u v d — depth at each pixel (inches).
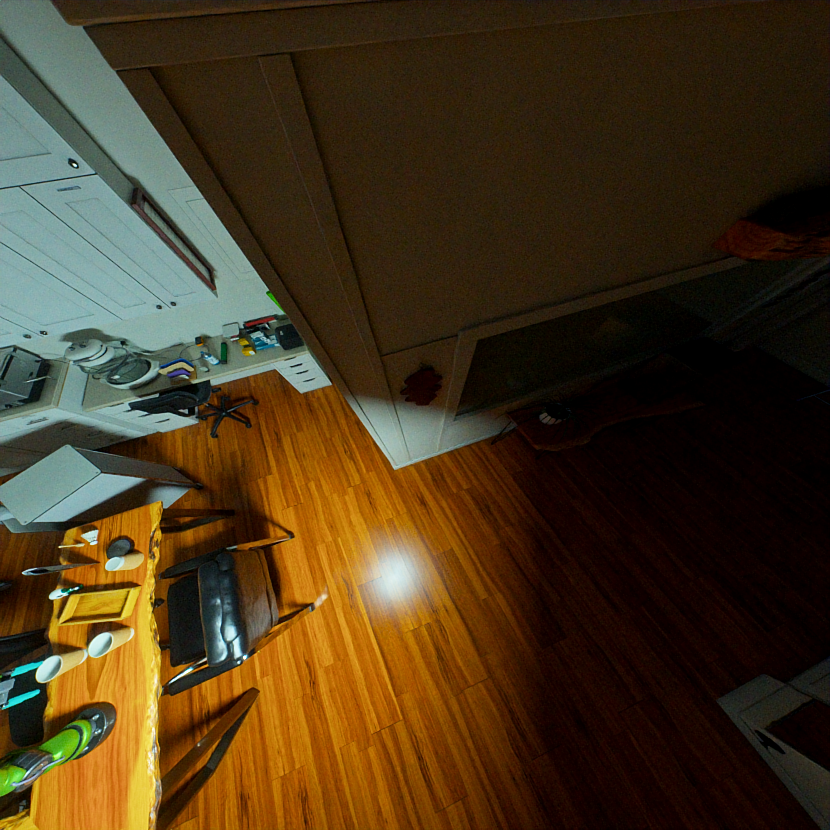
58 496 61.63
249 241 15.64
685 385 65.45
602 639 67.75
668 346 73.36
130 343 89.63
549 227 22.30
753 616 68.80
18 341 65.46
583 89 14.64
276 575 78.87
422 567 78.23
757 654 64.93
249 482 95.00
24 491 62.71
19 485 63.61
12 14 38.47
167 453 102.96
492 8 10.97
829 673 58.29
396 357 32.10
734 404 102.99
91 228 51.71
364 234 17.73
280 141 12.56
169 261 60.95
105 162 50.76
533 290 29.27
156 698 45.89
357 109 12.46
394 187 15.85
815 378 107.16
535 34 12.21
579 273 29.28
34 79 42.32
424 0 10.26
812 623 67.53
